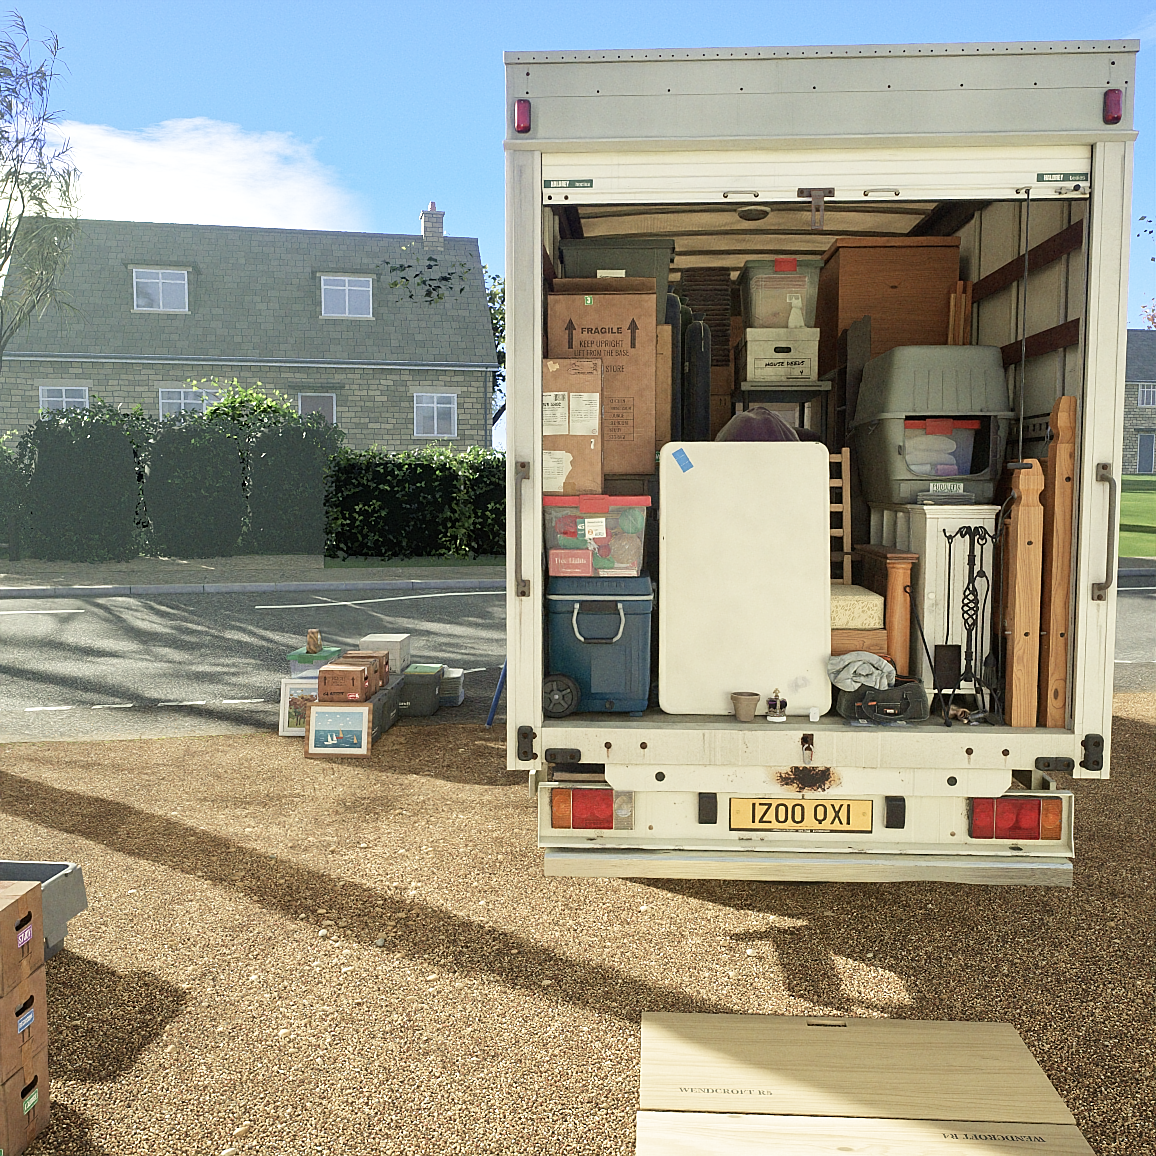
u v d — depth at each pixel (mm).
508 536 4251
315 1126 3220
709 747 4272
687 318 6077
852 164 4125
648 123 4108
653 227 6828
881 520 5625
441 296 33665
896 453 4795
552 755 4292
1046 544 4328
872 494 5251
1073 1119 3238
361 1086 3434
